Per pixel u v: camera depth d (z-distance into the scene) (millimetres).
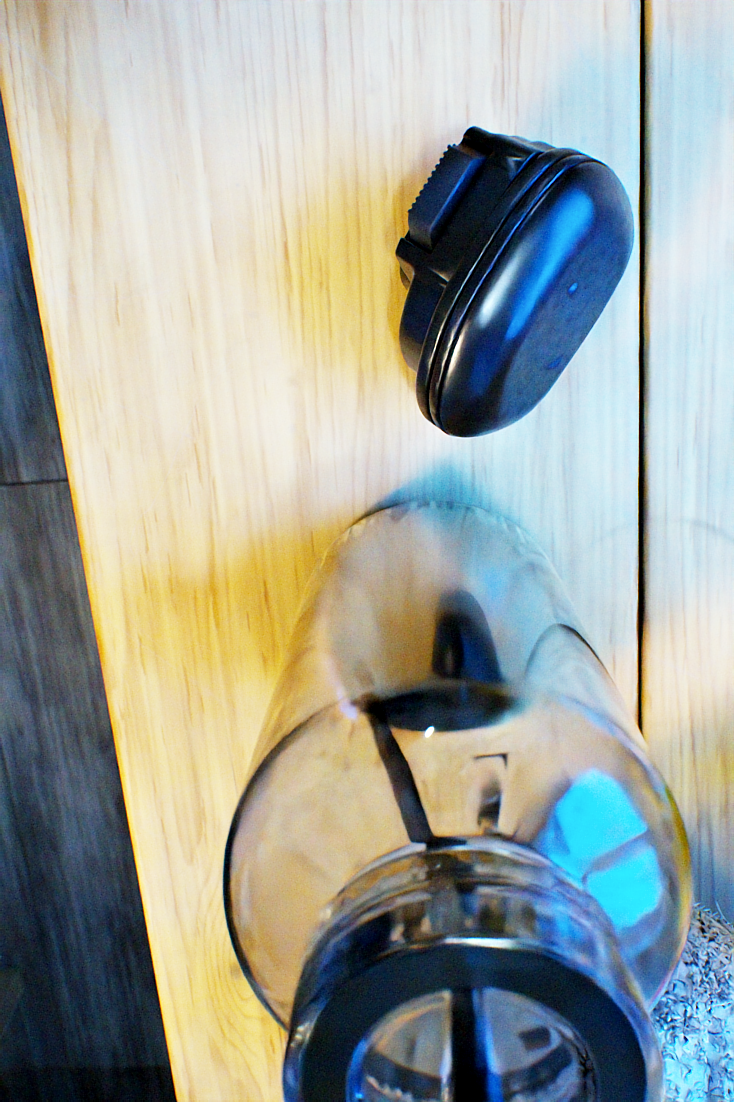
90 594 260
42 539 1032
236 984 295
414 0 214
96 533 253
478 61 218
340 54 218
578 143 222
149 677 265
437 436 243
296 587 256
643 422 243
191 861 283
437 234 193
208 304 235
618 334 235
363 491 248
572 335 207
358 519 250
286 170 226
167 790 276
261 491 249
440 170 191
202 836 280
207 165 226
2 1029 1144
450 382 196
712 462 243
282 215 229
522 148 187
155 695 267
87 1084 1251
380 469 246
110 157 226
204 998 297
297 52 218
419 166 225
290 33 217
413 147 223
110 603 259
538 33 216
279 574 255
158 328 237
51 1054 1238
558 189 182
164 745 272
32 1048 1236
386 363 238
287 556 254
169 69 220
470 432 209
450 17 215
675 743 267
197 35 218
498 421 208
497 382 197
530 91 219
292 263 232
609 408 240
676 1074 194
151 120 223
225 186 227
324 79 220
